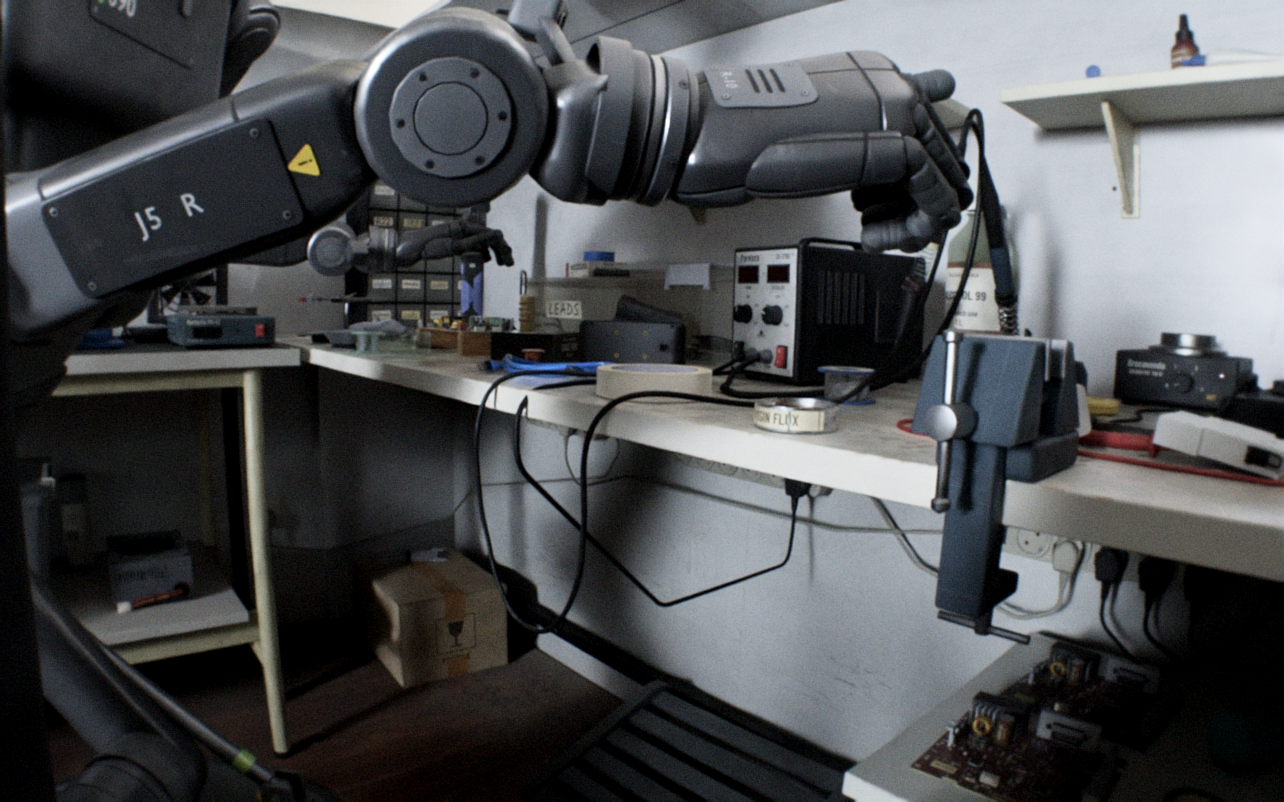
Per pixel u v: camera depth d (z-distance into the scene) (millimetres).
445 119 247
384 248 1003
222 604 1273
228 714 1377
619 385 668
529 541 1815
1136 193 793
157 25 544
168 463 1623
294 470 1832
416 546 2036
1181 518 314
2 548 75
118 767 637
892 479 437
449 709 1494
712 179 281
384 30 1864
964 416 351
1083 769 568
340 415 1865
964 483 384
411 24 243
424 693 1552
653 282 1445
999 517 386
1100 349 843
